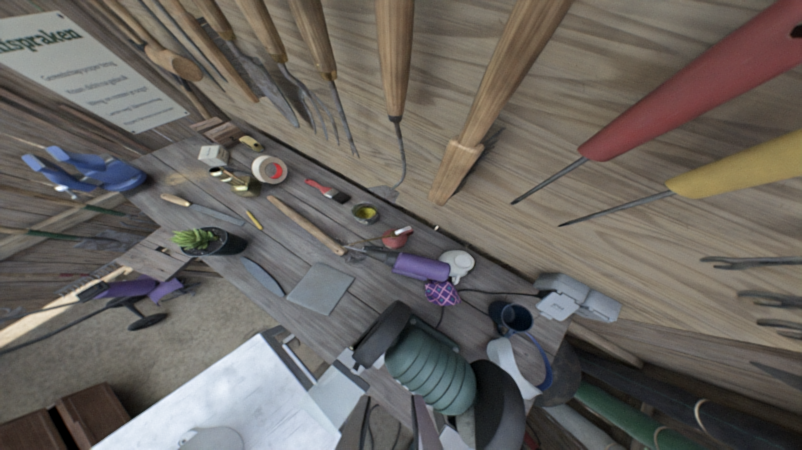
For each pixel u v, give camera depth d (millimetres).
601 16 114
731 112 118
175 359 1118
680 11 100
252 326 1215
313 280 563
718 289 232
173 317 1215
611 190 200
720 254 195
